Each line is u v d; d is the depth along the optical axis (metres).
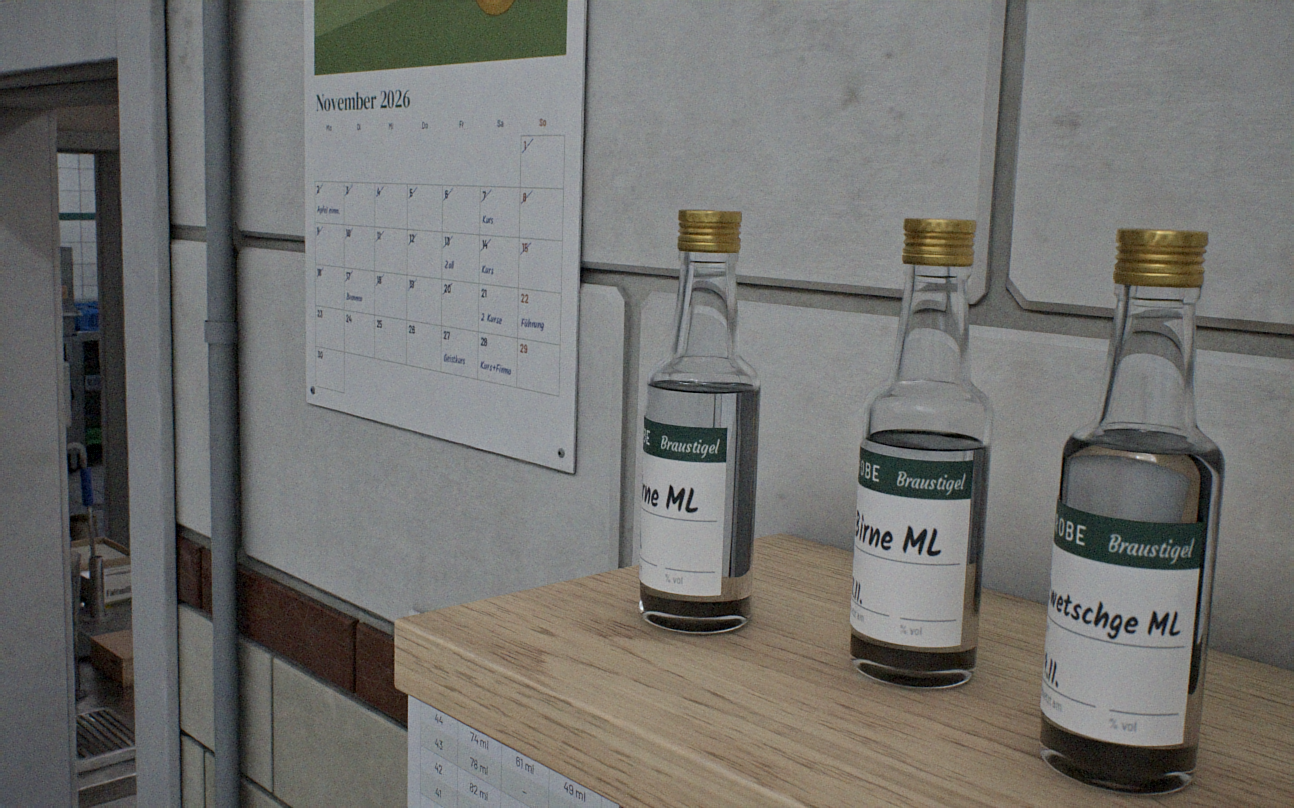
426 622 0.506
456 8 0.812
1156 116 0.503
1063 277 0.536
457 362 0.840
